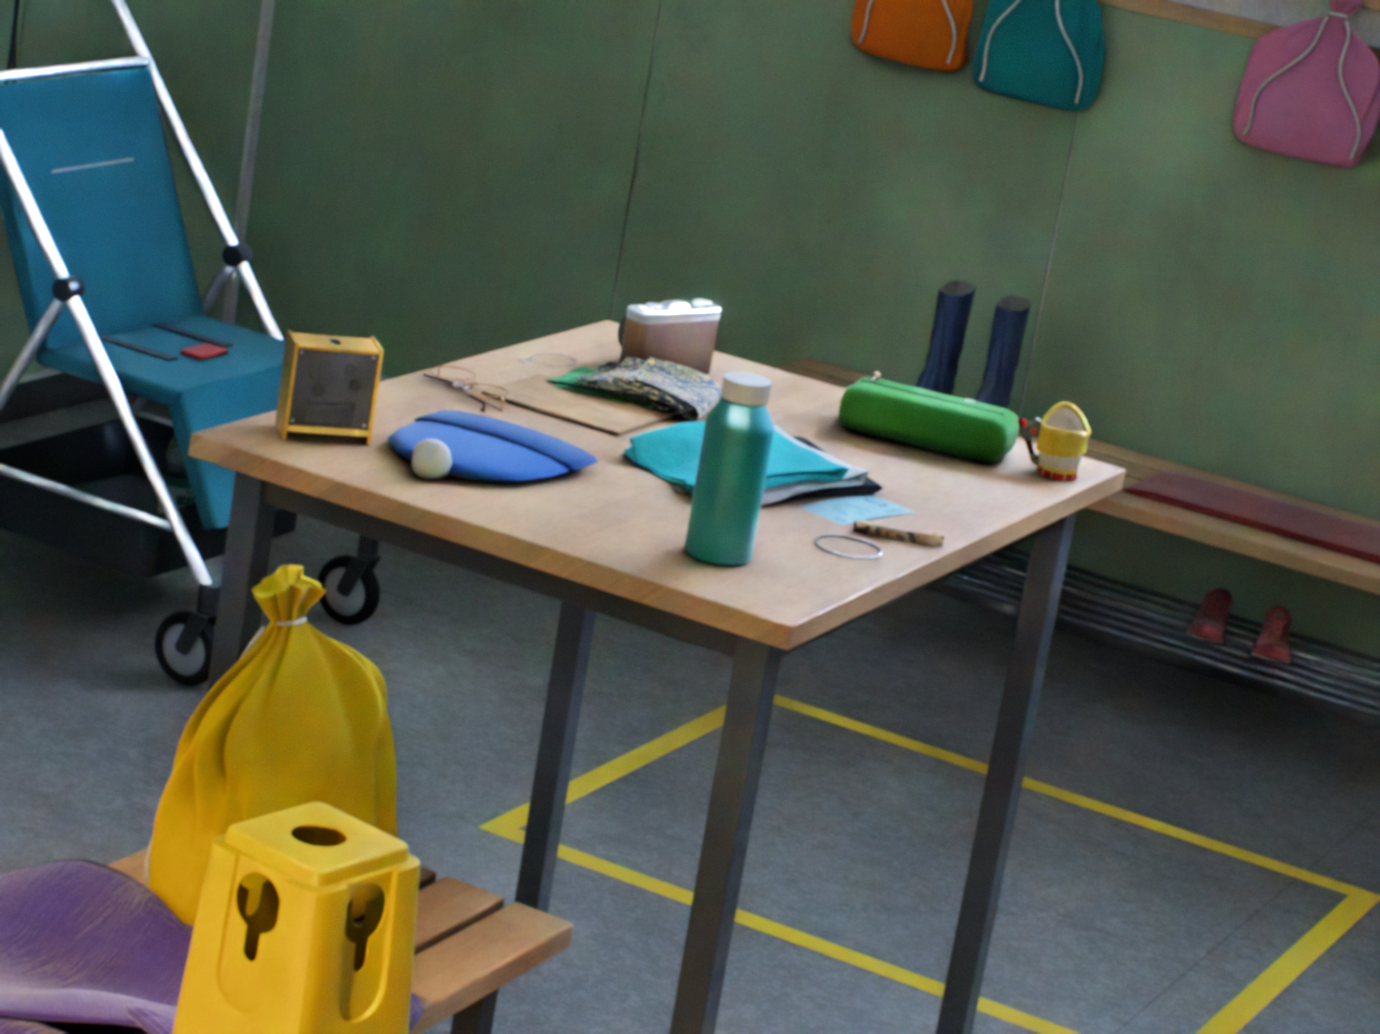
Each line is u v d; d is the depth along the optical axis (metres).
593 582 3.348
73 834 4.502
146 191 5.362
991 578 5.773
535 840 4.395
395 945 2.305
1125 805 5.226
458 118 6.387
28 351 5.100
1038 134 5.852
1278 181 5.669
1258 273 5.714
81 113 5.251
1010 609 6.039
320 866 2.247
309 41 6.510
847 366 6.102
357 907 3.270
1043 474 3.906
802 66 6.037
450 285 6.461
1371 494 5.691
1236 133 5.628
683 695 5.381
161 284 5.363
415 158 6.447
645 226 6.242
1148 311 5.817
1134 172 5.784
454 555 3.469
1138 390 5.851
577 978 4.325
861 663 5.665
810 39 6.020
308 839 2.370
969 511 3.724
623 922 4.512
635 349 4.021
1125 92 5.765
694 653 5.580
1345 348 5.667
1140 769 5.390
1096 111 5.796
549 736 4.356
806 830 4.923
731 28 6.088
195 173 5.416
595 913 4.526
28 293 5.107
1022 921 4.729
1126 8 5.735
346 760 3.209
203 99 6.444
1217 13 5.663
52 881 3.128
